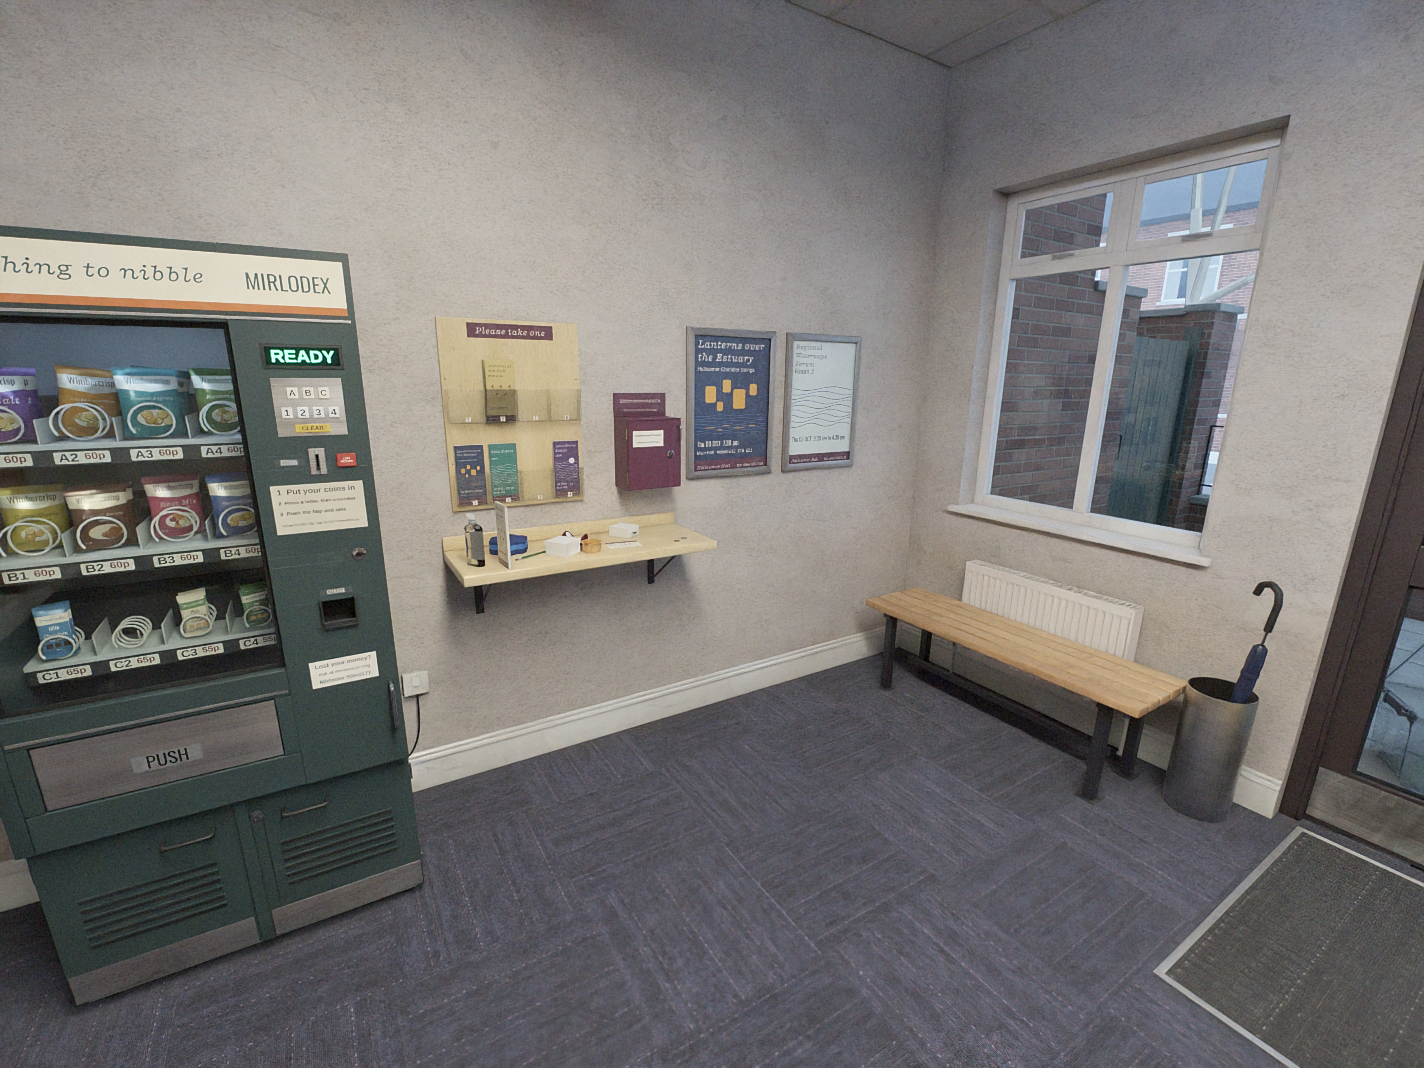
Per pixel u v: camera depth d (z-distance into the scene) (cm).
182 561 154.6
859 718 294.4
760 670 318.9
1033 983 164.5
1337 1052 145.8
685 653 293.9
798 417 296.8
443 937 176.3
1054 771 255.4
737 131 250.0
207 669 173.9
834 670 342.6
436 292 207.1
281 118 176.4
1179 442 516.8
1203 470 534.1
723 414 274.7
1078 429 418.8
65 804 136.7
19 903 181.9
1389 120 182.0
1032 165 273.8
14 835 132.7
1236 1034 150.9
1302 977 165.0
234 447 155.1
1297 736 221.3
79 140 156.4
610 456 252.4
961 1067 143.9
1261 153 217.6
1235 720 214.9
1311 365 204.6
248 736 152.9
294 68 175.4
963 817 228.1
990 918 184.8
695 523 280.8
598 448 249.0
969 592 319.6
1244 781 233.2
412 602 224.8
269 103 174.3
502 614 243.3
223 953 164.0
